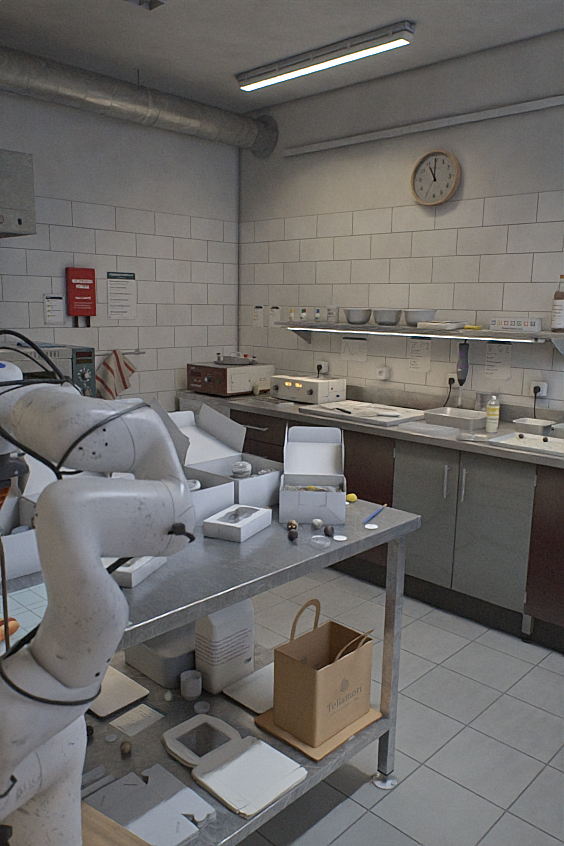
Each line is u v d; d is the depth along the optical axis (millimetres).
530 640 3113
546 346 3508
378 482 3535
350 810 2057
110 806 1699
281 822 2005
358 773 2220
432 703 2618
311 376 4396
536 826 2007
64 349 3311
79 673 693
